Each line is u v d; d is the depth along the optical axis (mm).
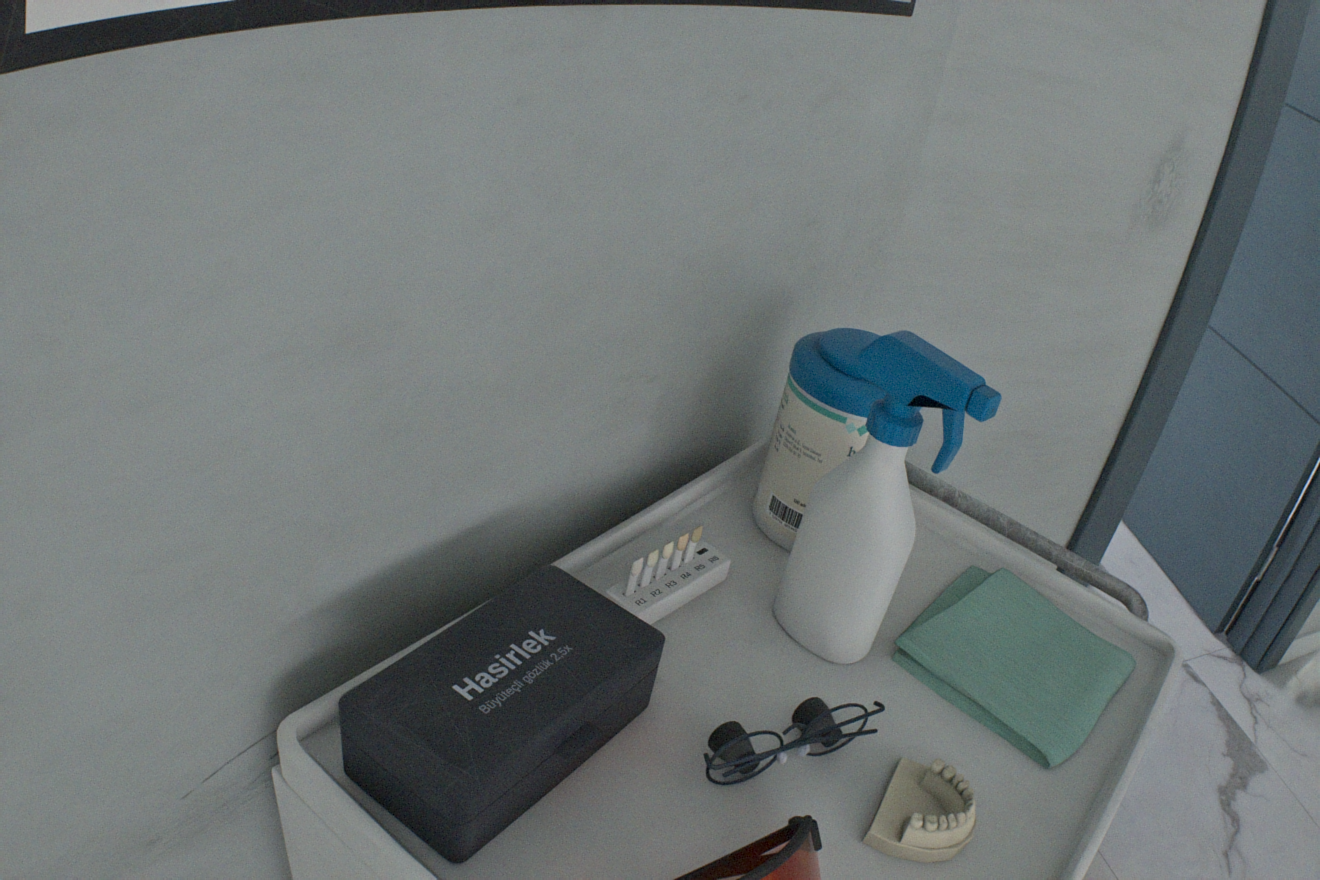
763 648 692
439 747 490
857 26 762
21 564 393
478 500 666
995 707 651
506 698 527
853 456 643
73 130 328
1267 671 2095
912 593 770
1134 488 1414
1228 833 1639
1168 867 1561
